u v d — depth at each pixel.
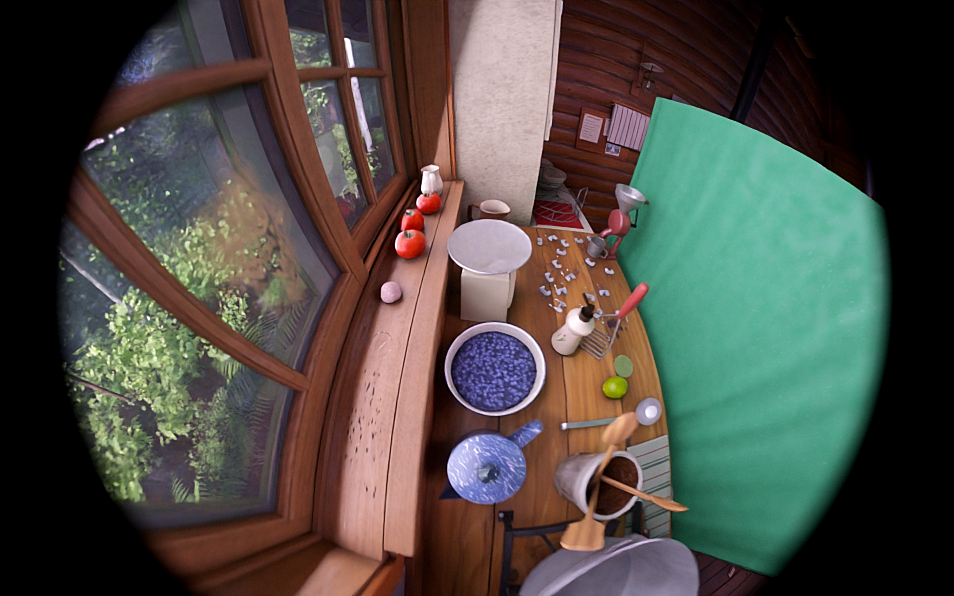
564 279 0.663
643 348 0.496
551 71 0.376
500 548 0.218
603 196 1.637
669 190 0.470
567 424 0.380
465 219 0.850
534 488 0.310
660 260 0.565
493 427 0.406
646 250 0.647
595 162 1.395
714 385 0.285
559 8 0.200
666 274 0.541
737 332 0.241
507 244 0.461
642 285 0.329
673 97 0.702
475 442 0.244
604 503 0.206
